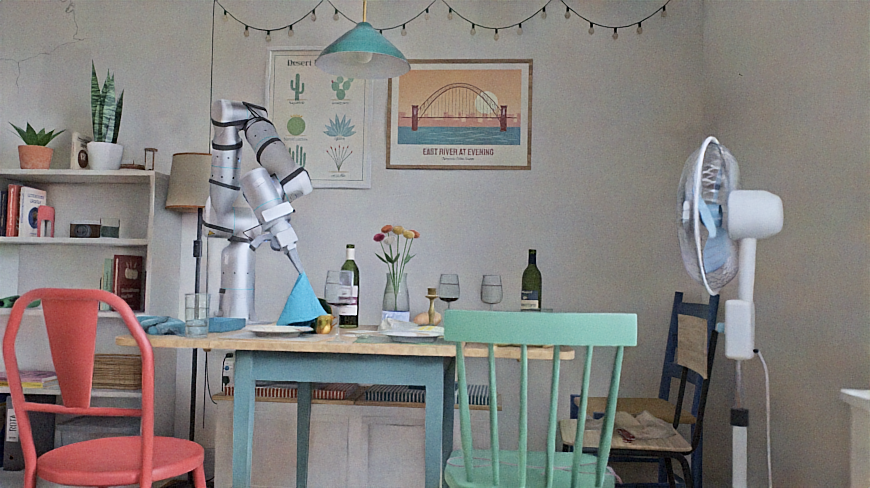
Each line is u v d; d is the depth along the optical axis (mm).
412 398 2784
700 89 3119
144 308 3132
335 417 2809
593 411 2617
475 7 3222
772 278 2300
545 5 3171
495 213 3169
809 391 2018
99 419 3159
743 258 1714
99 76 3361
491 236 3166
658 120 3128
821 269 1958
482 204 3176
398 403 2776
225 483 2840
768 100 2362
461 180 3189
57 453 1886
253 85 3294
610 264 3115
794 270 2133
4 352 1722
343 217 3227
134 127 3333
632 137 3134
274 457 2828
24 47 3400
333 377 1997
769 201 1667
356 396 2890
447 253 3179
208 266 3270
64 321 1680
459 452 1981
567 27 3182
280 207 2247
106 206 3311
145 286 3136
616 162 3134
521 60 3171
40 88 3383
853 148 1795
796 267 2119
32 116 3380
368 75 2422
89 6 3382
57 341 1688
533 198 3158
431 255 3185
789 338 2160
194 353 3051
